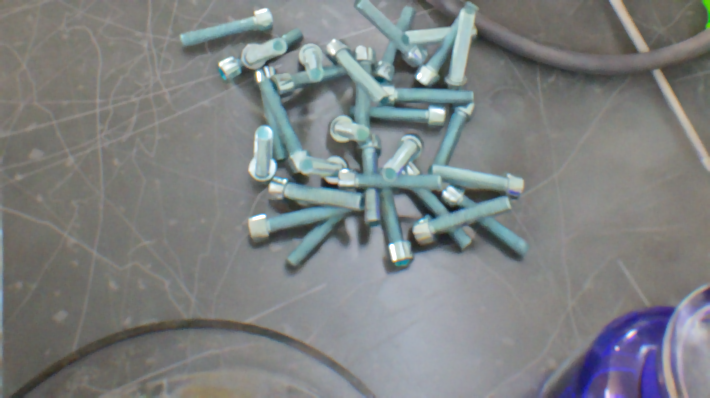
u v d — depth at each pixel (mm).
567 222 363
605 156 380
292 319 333
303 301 336
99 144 357
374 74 378
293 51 387
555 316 344
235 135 366
